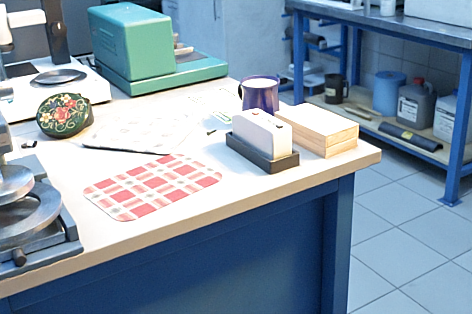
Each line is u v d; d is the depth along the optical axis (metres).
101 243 0.821
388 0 2.562
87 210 0.911
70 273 0.800
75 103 1.217
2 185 0.793
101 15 1.468
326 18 2.951
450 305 1.903
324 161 1.039
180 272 1.003
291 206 1.028
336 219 1.114
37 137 1.212
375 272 2.096
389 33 2.577
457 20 2.346
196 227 0.896
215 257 1.036
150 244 0.859
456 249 2.200
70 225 0.797
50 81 1.350
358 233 2.340
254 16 3.859
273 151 0.993
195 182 0.982
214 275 1.051
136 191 0.961
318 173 1.003
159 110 1.332
